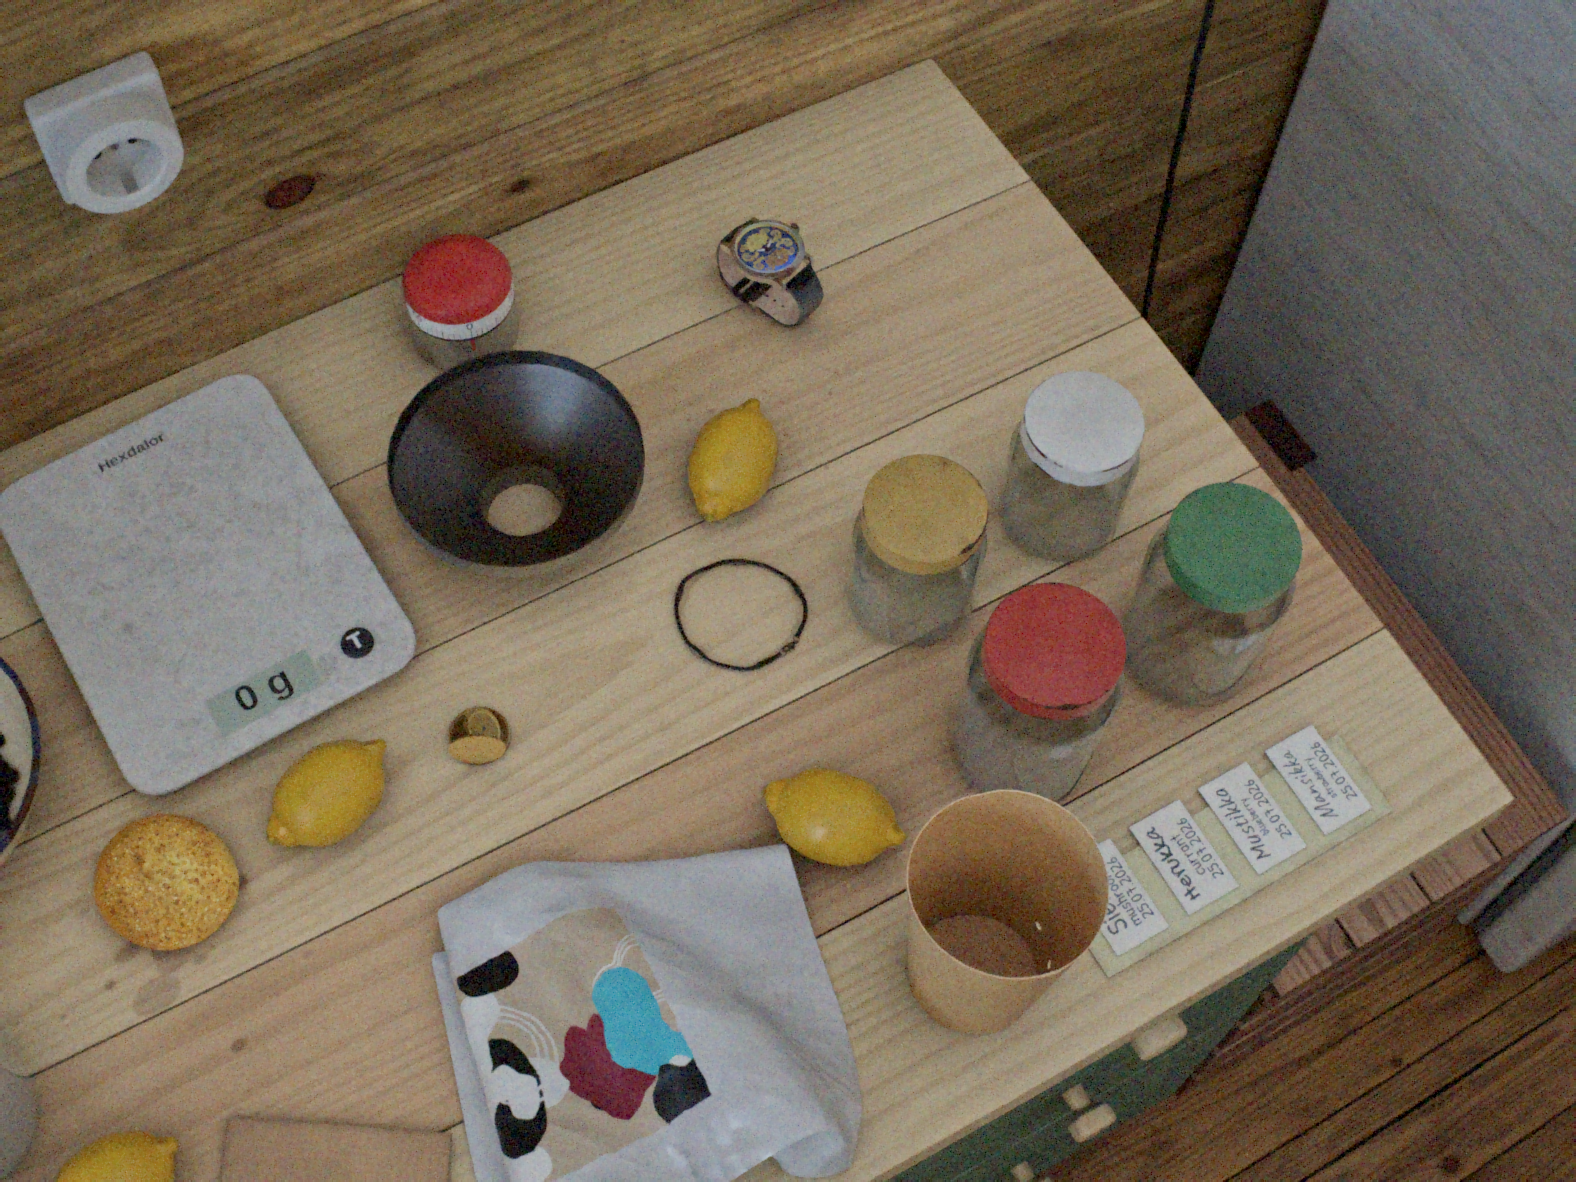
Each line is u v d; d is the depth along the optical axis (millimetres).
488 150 1160
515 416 1120
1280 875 1035
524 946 986
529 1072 953
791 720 1073
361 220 1152
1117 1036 993
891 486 1031
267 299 1166
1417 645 1655
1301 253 1669
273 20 988
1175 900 1027
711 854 1020
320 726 1064
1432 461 1629
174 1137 925
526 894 991
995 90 1380
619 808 1047
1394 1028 1911
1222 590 978
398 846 1033
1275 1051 1899
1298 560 987
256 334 1187
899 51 1286
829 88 1281
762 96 1252
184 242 1088
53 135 944
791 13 1198
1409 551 1722
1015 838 938
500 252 1146
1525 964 1880
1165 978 1008
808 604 1107
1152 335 1200
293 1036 983
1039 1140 1510
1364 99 1492
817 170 1255
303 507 1108
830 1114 923
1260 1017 1619
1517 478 1531
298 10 992
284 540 1097
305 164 1089
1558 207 1346
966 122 1277
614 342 1188
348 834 1014
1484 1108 1873
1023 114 1424
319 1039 982
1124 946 1013
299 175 1093
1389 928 1535
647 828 1042
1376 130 1496
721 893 1010
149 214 1055
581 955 971
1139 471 1153
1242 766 1063
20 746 1029
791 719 1073
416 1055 980
